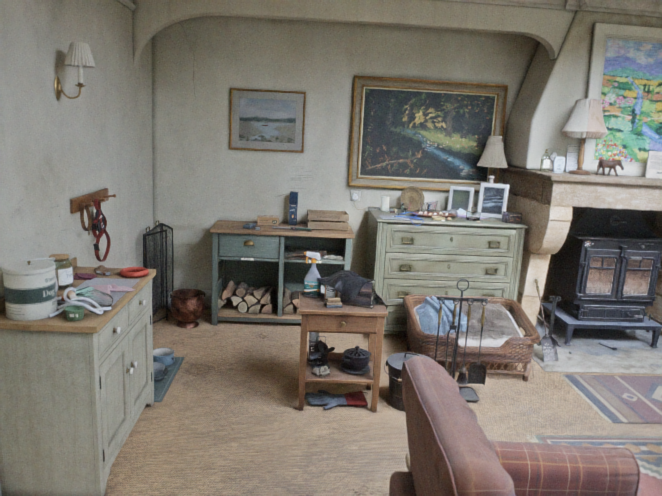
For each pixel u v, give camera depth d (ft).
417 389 5.085
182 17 13.331
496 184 15.090
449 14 13.505
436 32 15.237
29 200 8.555
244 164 15.749
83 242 10.812
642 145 14.086
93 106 11.009
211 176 15.777
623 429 10.662
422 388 5.017
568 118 14.038
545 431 10.479
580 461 6.044
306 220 16.147
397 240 14.022
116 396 8.524
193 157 15.649
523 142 14.505
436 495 4.274
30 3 8.256
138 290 9.219
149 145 15.191
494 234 14.074
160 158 15.616
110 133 12.065
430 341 12.176
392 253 14.088
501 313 13.382
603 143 14.034
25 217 8.451
